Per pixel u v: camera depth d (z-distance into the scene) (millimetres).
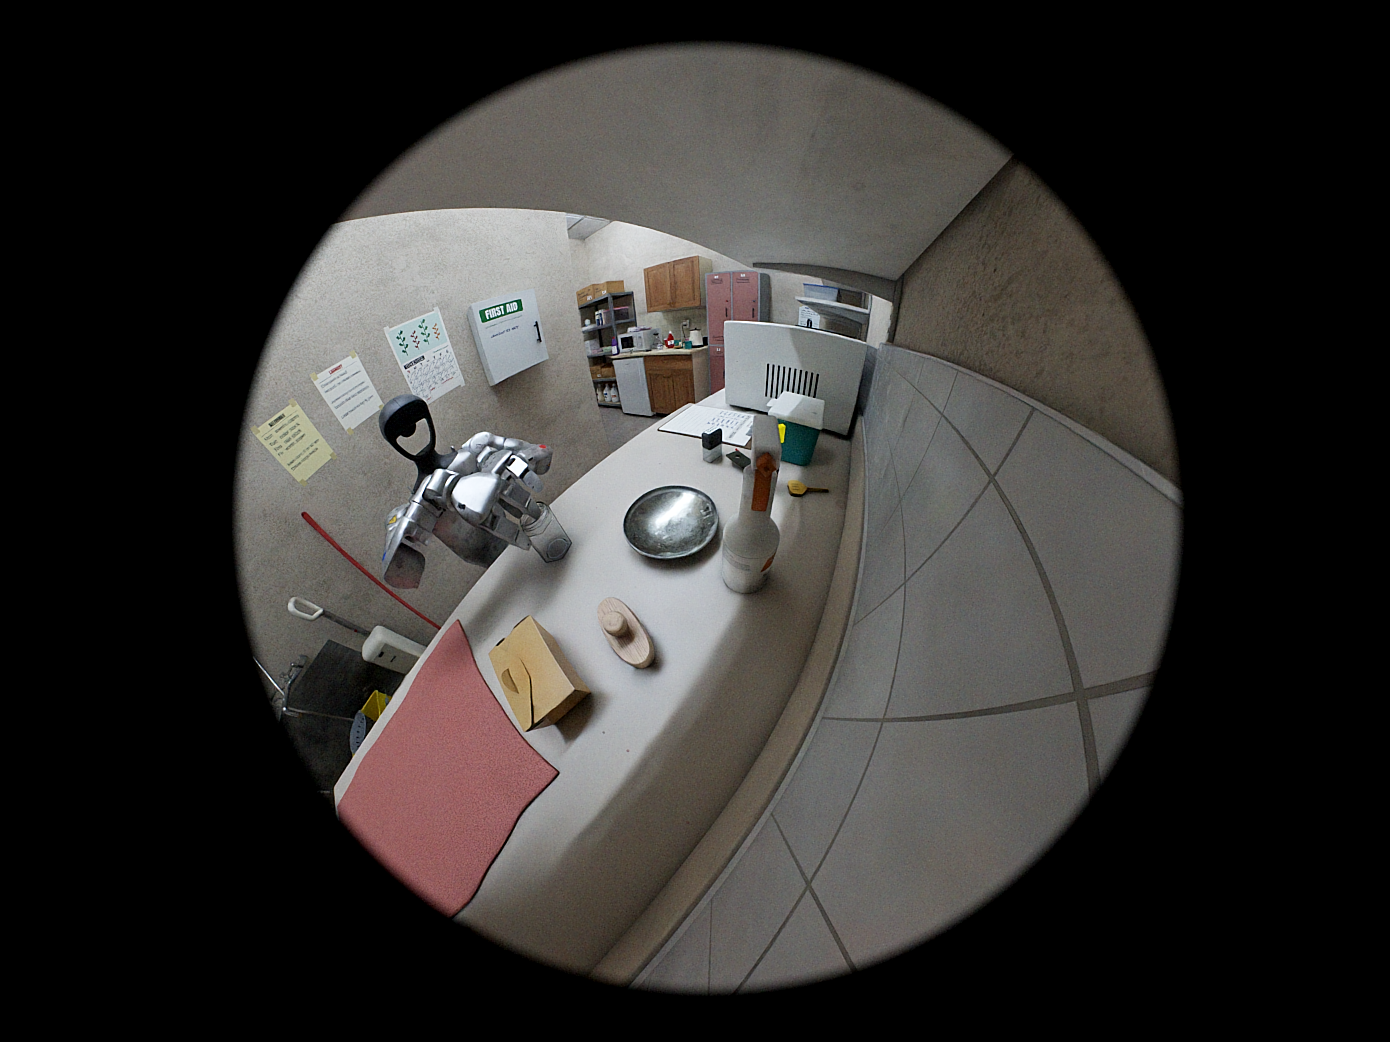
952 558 83
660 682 261
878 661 118
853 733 90
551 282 739
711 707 237
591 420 1600
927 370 142
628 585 363
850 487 477
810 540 411
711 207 108
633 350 2425
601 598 346
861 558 261
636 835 102
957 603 67
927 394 145
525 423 1120
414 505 174
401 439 442
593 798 131
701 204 102
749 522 261
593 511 481
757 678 261
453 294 349
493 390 829
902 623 112
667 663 280
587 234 1452
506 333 651
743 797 125
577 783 143
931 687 57
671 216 122
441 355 468
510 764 133
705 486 519
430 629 698
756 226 148
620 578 372
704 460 588
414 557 171
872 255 149
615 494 515
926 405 148
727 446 631
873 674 114
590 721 212
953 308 81
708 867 54
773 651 286
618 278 2031
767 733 207
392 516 183
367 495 330
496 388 841
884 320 375
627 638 271
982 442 67
